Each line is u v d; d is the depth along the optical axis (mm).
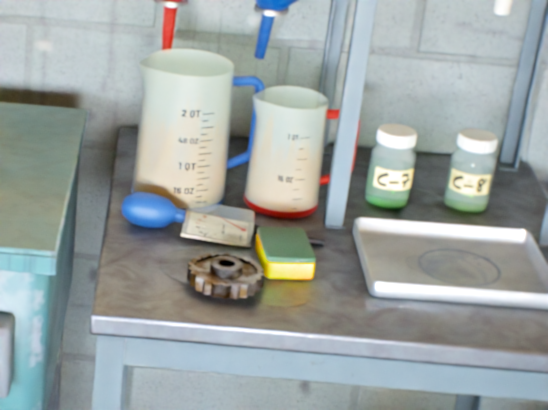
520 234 1995
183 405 2549
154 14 2226
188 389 2534
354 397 2531
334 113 2010
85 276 2440
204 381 2525
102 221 2391
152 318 1728
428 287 1814
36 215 1821
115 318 1726
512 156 2273
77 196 2372
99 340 1758
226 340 1734
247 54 2251
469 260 1940
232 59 2255
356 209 2073
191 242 1929
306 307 1785
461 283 1874
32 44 2258
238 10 2218
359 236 1933
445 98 2270
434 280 1876
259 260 1886
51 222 1806
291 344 1733
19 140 2047
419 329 1756
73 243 2227
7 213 1820
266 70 2261
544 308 1827
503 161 2278
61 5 2225
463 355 1731
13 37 2253
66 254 2065
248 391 2532
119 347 1762
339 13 2178
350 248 1952
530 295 1817
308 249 1859
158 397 2544
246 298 1794
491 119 2283
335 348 1733
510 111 2239
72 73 2276
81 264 2430
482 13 2205
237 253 1910
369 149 2295
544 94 2260
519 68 2207
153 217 1937
